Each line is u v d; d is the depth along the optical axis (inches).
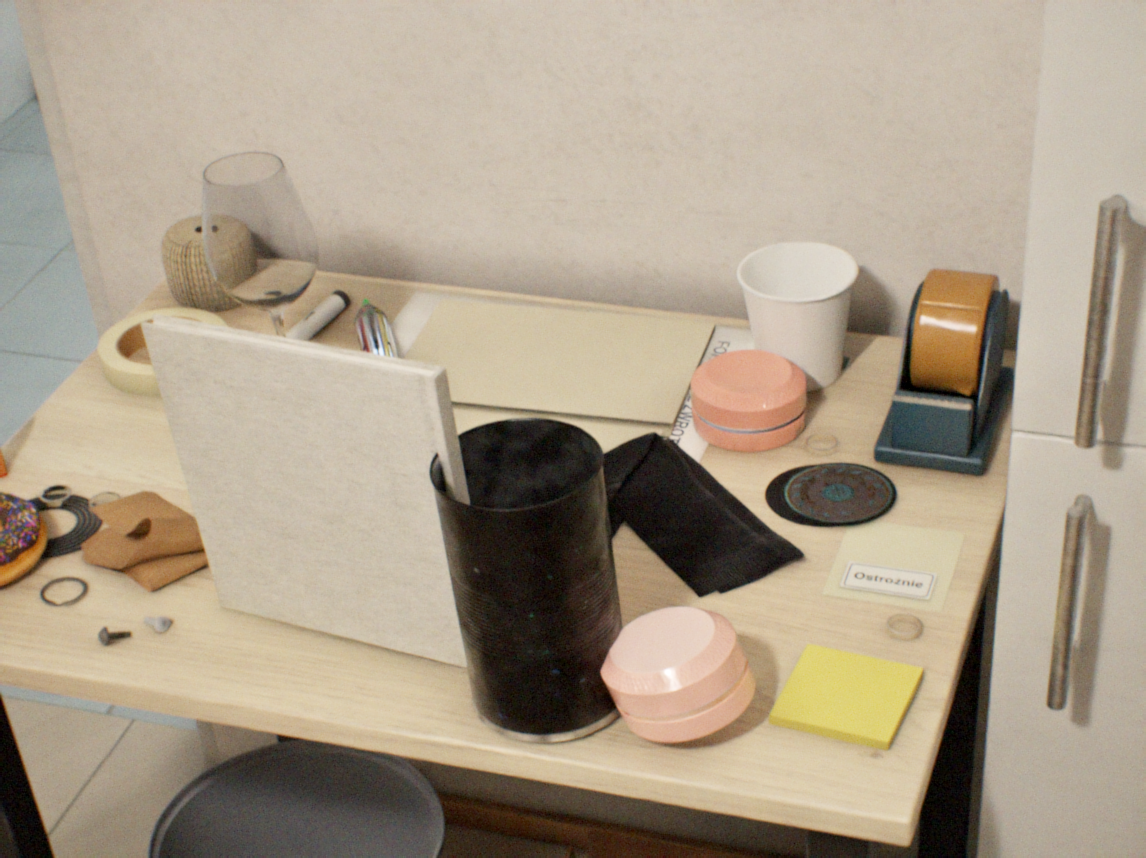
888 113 64.05
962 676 72.78
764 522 60.40
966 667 72.47
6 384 121.79
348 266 73.99
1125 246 45.80
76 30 71.05
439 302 70.72
